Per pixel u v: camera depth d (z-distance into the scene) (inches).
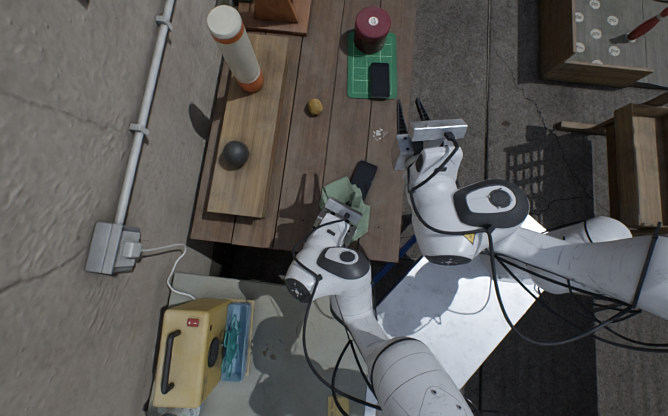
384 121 42.11
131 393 34.92
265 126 37.76
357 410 35.83
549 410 62.40
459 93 74.51
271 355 36.81
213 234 39.36
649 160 60.45
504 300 41.42
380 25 40.48
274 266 67.27
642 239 16.69
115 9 26.01
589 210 69.58
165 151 36.25
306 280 23.73
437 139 19.92
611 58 74.24
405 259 67.70
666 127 60.93
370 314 25.59
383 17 40.69
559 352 64.30
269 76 38.93
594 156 71.87
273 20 43.89
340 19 44.86
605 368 63.79
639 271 15.83
